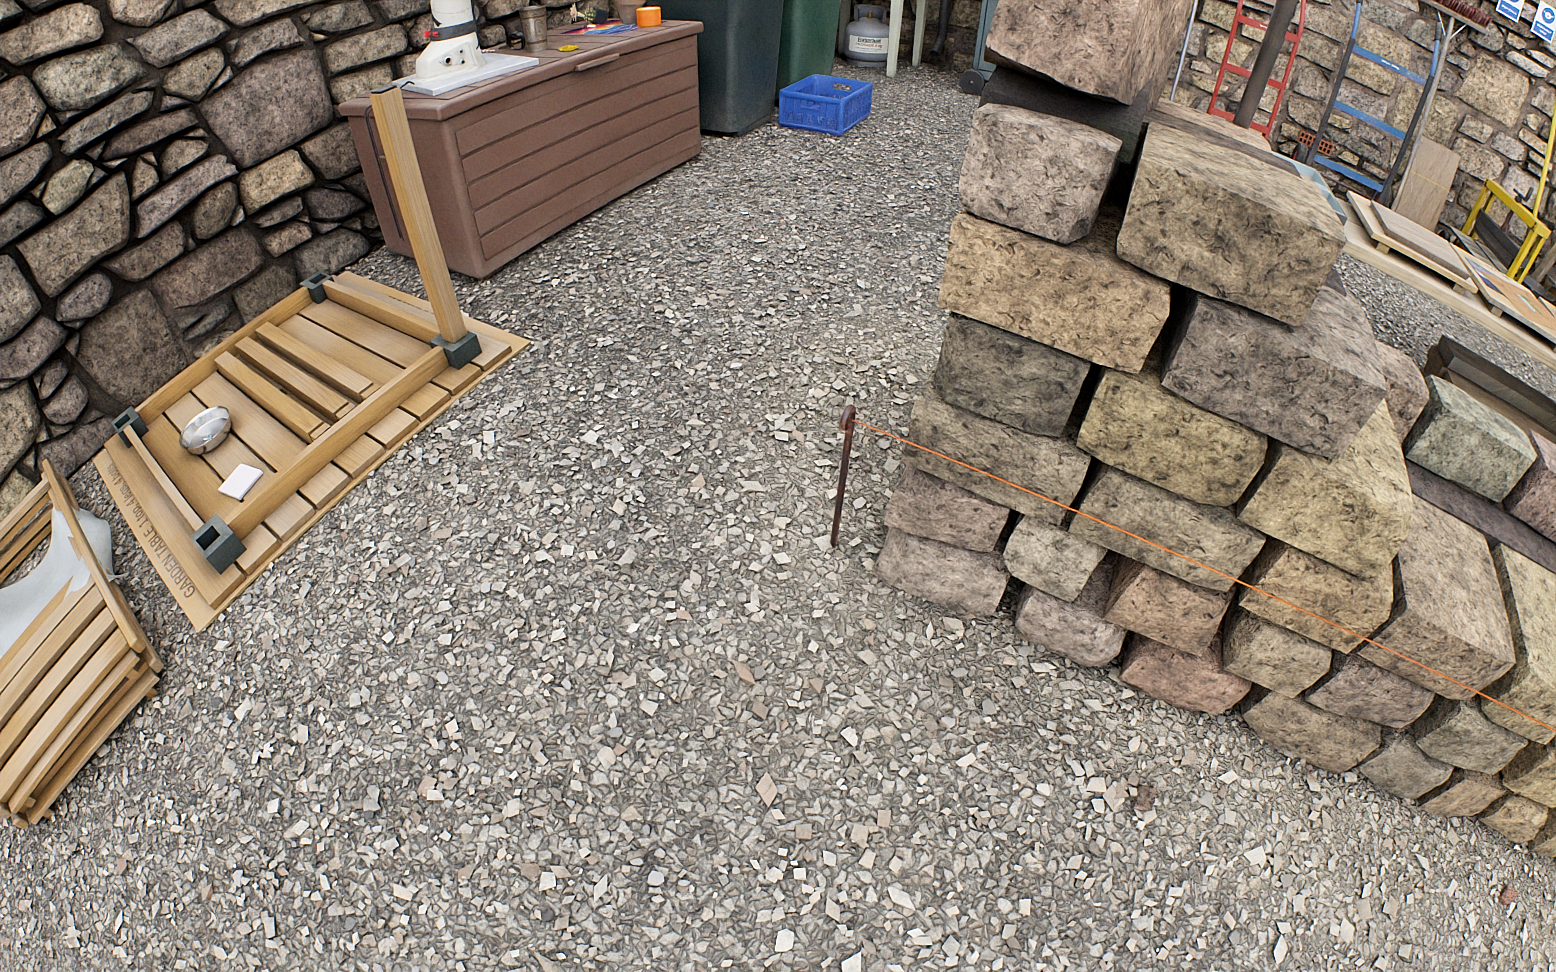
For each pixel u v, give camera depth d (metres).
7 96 0.741
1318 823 0.755
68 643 0.801
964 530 0.964
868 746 0.909
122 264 1.213
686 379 1.465
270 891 0.685
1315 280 0.525
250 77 1.324
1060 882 0.759
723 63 2.315
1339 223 0.510
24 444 1.084
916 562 1.043
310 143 1.597
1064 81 0.562
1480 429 0.693
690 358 1.519
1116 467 0.773
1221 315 0.595
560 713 0.933
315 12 1.392
